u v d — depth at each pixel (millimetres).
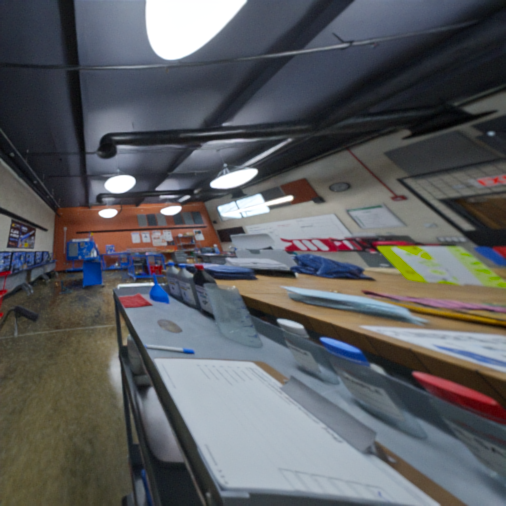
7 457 873
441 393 272
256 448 250
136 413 522
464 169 3617
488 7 2411
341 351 334
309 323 466
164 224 8809
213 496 190
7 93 2625
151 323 586
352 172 4632
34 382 1265
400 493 232
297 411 302
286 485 222
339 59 2637
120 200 8313
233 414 288
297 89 2990
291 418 291
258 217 6680
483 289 833
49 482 778
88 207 9156
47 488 764
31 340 1826
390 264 3921
